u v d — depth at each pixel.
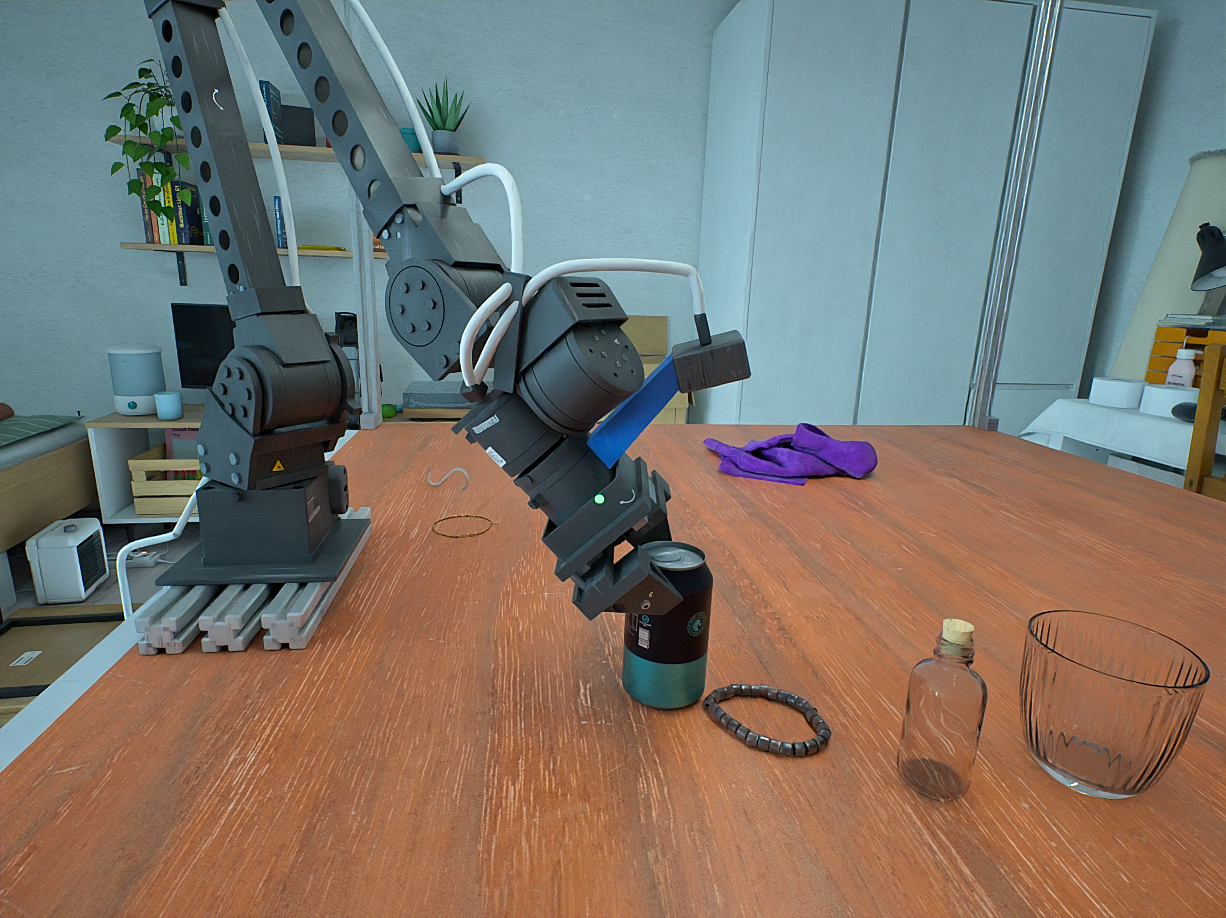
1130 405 2.057
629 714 0.445
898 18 2.242
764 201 2.324
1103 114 2.441
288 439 0.547
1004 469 1.106
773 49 2.204
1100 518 0.875
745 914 0.306
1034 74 1.277
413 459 1.050
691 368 0.383
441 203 0.438
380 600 0.591
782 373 2.495
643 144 2.809
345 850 0.333
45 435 2.350
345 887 0.313
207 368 2.575
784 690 0.463
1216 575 0.704
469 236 0.434
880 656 0.526
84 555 2.214
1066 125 2.429
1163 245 2.280
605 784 0.382
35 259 2.562
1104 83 2.412
